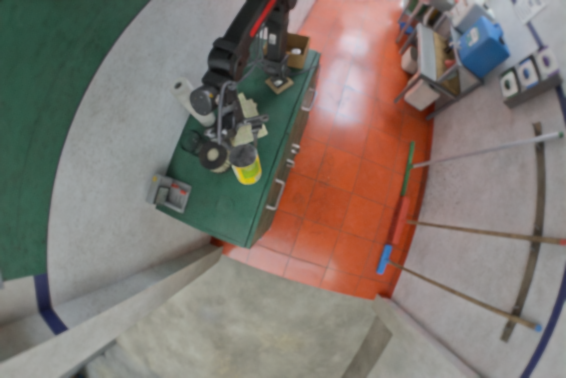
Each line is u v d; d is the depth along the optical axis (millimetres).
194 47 534
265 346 1478
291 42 701
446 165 1257
